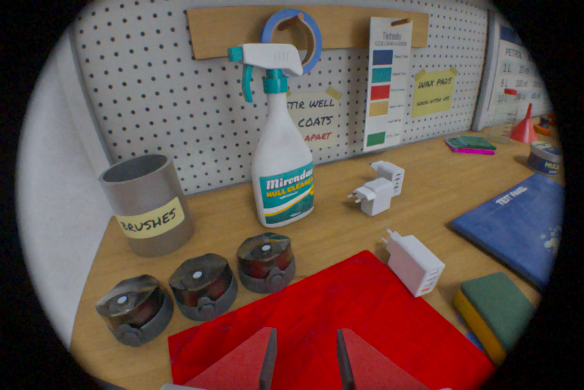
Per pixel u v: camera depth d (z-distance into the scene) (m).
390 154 0.627
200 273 0.255
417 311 0.249
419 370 0.196
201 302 0.237
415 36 0.518
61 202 0.420
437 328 0.228
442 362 0.198
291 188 0.368
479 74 0.679
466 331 0.221
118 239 0.394
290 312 0.263
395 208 0.420
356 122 0.589
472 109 0.737
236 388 0.064
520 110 0.866
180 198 0.361
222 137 0.485
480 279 0.238
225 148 0.497
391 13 0.472
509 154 0.586
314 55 0.404
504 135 0.639
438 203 0.422
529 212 0.343
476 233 0.318
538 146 0.485
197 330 0.248
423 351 0.210
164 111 0.423
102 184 0.294
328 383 0.196
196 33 0.370
